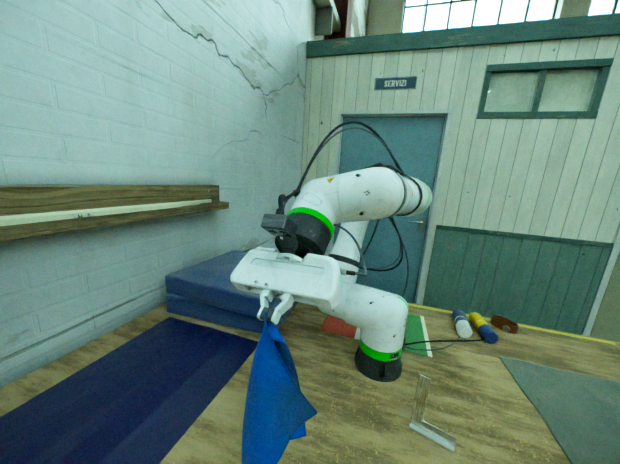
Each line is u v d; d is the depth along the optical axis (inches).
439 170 86.26
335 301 14.76
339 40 86.18
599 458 21.98
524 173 79.42
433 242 91.66
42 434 20.92
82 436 20.92
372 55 85.02
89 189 29.66
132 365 28.80
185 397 25.22
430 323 41.92
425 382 22.44
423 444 22.21
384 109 87.35
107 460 19.35
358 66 86.96
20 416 22.27
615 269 77.74
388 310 27.72
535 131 76.45
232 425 22.76
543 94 111.64
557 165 76.59
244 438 15.84
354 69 87.52
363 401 26.16
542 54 72.37
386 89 85.79
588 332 82.81
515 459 21.47
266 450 15.25
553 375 31.68
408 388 28.22
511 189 81.31
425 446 22.05
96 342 32.21
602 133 72.10
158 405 24.13
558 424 24.95
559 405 27.22
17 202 24.09
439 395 27.55
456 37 76.61
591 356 36.05
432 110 83.21
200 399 25.11
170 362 29.54
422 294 96.75
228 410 24.17
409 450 21.63
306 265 16.37
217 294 36.04
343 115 92.76
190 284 37.67
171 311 39.53
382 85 85.90
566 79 96.83
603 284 78.91
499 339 38.70
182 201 42.63
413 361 32.60
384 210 17.49
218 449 20.71
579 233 78.46
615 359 35.74
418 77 82.45
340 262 32.40
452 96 80.79
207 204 45.76
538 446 22.71
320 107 93.51
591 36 68.25
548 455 21.98
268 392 15.16
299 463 20.09
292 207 19.16
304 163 99.74
